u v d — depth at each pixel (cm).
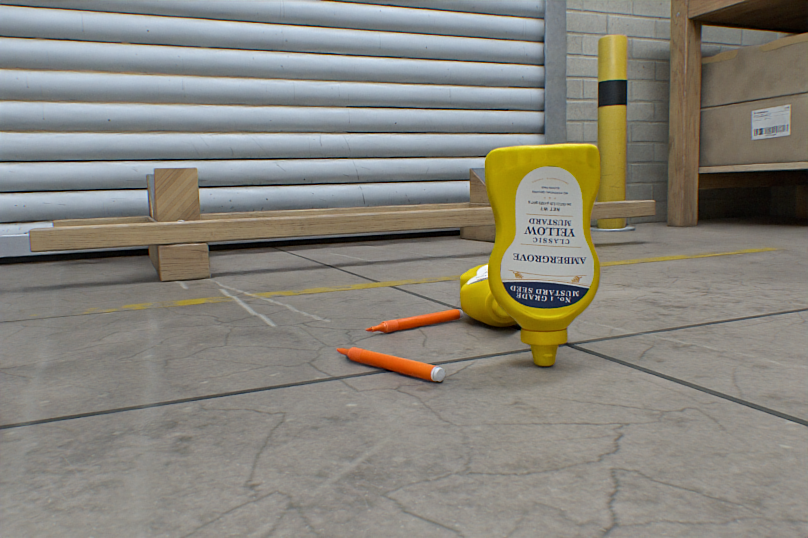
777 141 197.4
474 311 74.4
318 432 43.8
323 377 56.7
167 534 31.3
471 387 52.6
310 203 191.0
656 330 70.4
